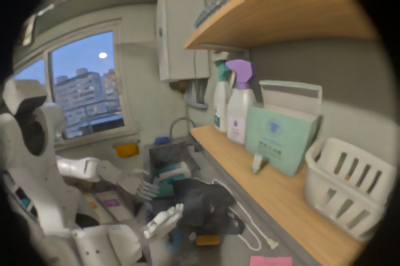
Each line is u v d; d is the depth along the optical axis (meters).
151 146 1.173
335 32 0.098
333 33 0.105
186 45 0.334
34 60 0.422
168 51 0.545
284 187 0.174
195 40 0.282
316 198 0.109
